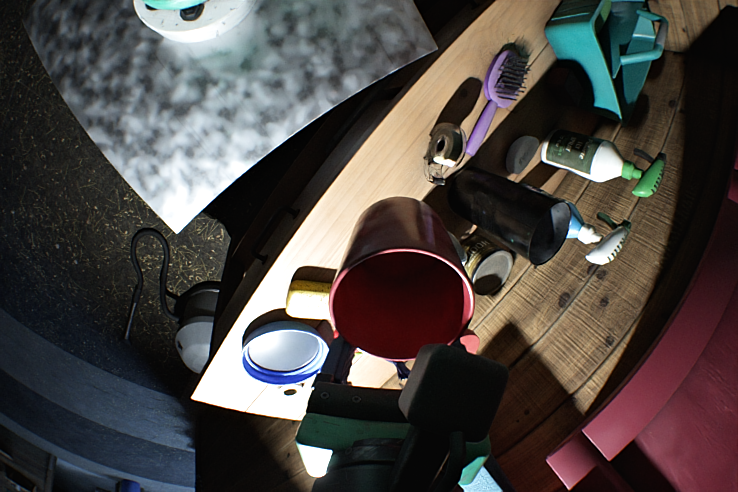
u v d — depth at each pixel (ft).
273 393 1.889
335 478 0.215
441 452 0.177
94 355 3.850
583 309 1.426
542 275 1.767
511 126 1.500
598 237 1.198
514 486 1.124
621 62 1.050
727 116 0.711
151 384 4.776
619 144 1.594
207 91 0.807
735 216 0.416
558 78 1.330
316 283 1.496
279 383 1.711
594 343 1.271
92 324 3.595
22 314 2.603
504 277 1.749
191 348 3.158
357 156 1.277
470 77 1.259
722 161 0.785
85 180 2.656
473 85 1.287
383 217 0.553
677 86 1.152
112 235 3.218
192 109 0.816
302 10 0.775
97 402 4.344
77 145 2.368
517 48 1.245
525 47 1.255
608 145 1.228
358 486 0.197
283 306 1.534
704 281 0.500
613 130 1.671
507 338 1.752
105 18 0.457
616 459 0.500
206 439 4.915
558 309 1.564
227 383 1.677
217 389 1.673
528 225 1.033
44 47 0.342
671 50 1.180
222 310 2.386
